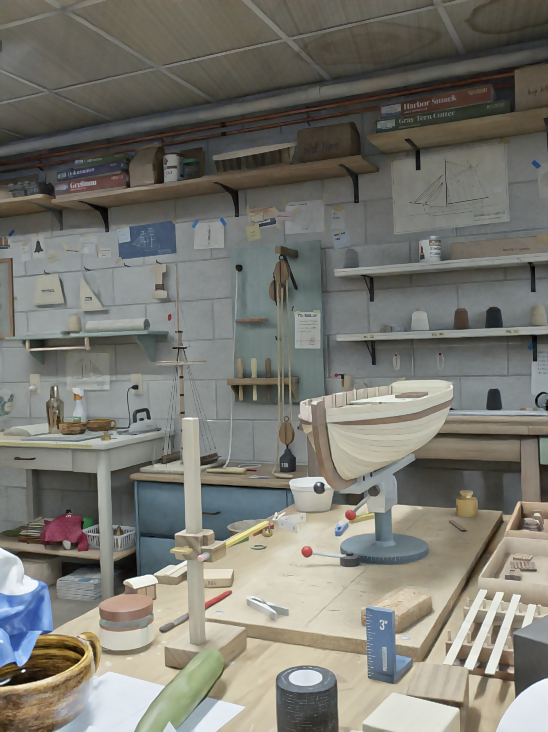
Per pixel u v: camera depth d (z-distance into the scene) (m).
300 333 3.456
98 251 3.962
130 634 0.844
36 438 3.431
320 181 3.432
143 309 3.858
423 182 3.230
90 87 3.396
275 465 3.296
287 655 0.830
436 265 3.055
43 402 4.153
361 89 3.244
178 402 3.785
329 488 1.206
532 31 2.936
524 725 0.491
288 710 0.637
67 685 0.662
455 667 0.699
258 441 3.601
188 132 3.672
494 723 0.667
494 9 2.733
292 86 3.463
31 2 2.568
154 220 3.816
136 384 3.880
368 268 3.176
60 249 4.074
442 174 3.194
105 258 3.950
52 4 2.583
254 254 3.545
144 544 3.353
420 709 0.595
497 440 2.604
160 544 3.317
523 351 3.079
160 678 0.781
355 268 3.200
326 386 3.447
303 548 1.105
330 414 0.934
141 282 3.859
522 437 2.564
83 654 0.734
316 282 3.417
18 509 4.251
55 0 2.562
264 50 3.040
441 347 3.220
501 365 3.118
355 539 1.203
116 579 3.590
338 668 0.792
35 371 4.172
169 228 3.777
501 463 3.128
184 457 0.807
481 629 0.818
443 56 3.160
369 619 0.762
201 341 3.719
